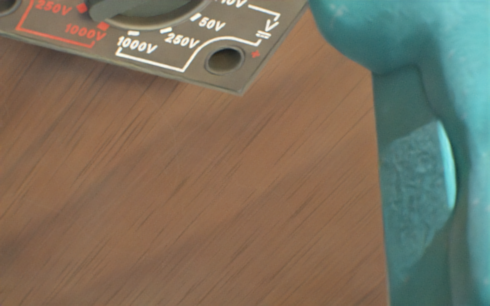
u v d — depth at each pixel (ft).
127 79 0.922
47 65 0.893
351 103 1.003
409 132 0.222
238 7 0.780
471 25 0.219
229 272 1.134
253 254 1.122
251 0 0.778
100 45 0.775
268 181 1.051
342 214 1.110
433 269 0.191
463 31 0.219
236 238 1.098
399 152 0.222
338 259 1.161
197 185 1.032
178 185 1.026
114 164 0.988
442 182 0.202
